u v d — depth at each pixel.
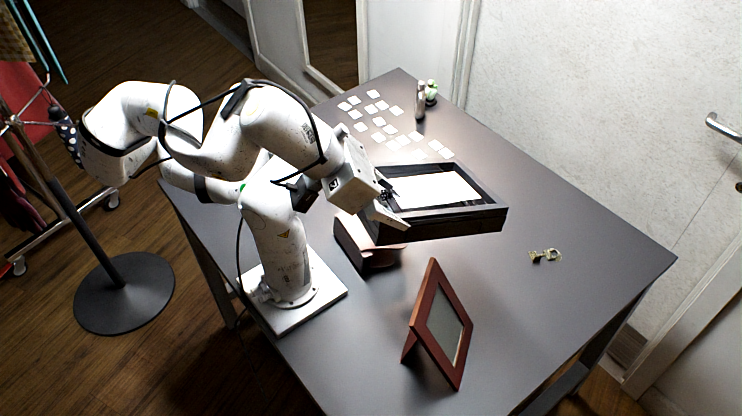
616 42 1.232
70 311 1.954
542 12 1.359
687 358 1.450
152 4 3.567
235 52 3.142
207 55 3.124
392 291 1.113
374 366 1.000
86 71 3.030
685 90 1.154
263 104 0.640
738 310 1.247
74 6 3.568
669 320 1.466
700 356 1.409
